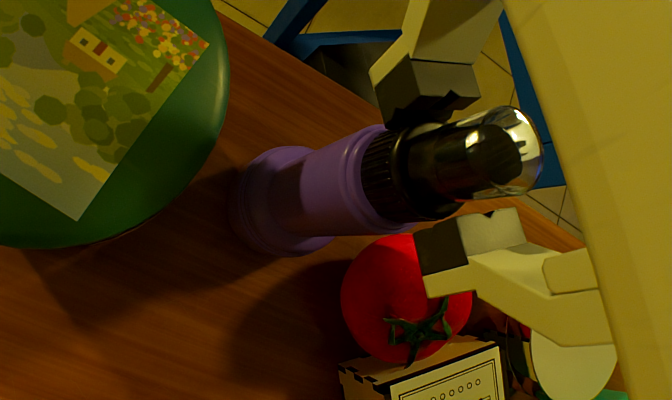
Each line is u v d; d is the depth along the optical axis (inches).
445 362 7.70
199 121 4.49
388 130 4.29
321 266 8.52
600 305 2.38
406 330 7.11
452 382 7.57
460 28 3.66
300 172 5.55
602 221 2.04
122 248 7.06
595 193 2.06
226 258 7.77
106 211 4.04
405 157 3.89
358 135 4.61
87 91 4.04
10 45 3.77
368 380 7.41
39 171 3.81
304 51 37.66
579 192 2.15
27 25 3.84
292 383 8.07
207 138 4.53
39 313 6.45
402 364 7.93
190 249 7.52
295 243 6.81
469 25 3.68
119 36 4.20
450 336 7.28
